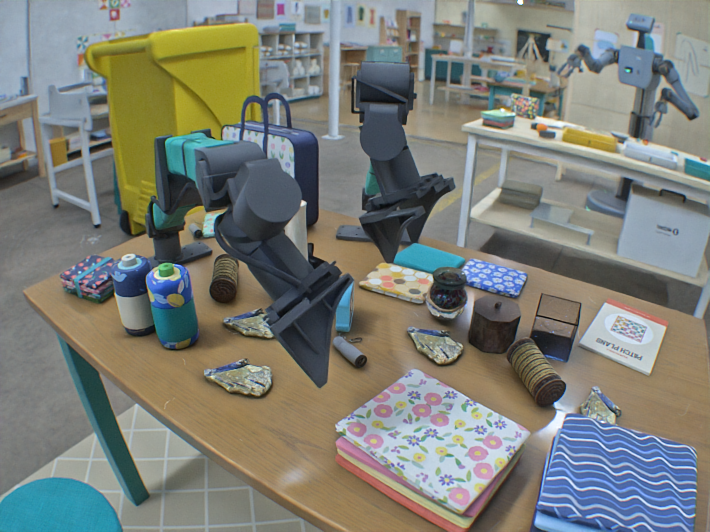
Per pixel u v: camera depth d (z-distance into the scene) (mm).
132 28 5253
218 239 522
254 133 1159
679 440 574
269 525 1233
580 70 2465
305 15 8012
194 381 698
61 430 1460
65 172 4410
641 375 717
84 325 805
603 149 2111
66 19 4402
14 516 660
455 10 11890
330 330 499
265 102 1202
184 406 648
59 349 1878
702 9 2925
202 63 2179
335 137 5517
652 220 2091
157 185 736
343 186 3924
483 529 481
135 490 1210
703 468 517
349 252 1110
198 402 658
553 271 2697
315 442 605
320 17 8364
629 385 696
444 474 494
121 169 2682
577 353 780
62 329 790
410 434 550
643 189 2199
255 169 450
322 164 4499
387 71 622
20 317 2066
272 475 551
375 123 581
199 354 758
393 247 703
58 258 2667
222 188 515
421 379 639
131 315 765
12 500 693
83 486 771
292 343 498
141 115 2388
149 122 2365
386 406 593
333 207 3490
